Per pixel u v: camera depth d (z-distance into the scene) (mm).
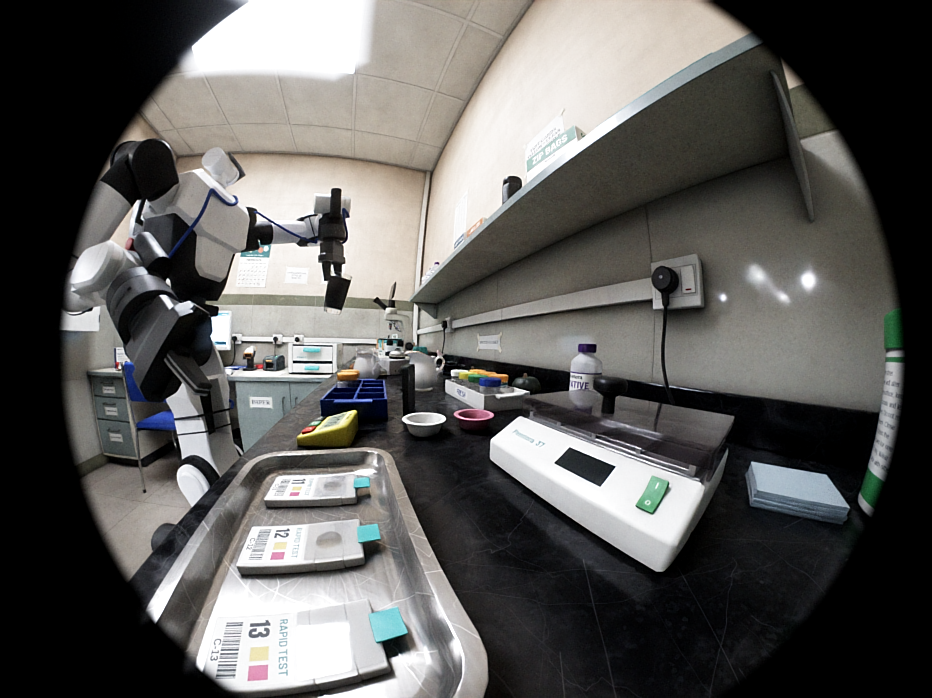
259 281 1603
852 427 93
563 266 591
